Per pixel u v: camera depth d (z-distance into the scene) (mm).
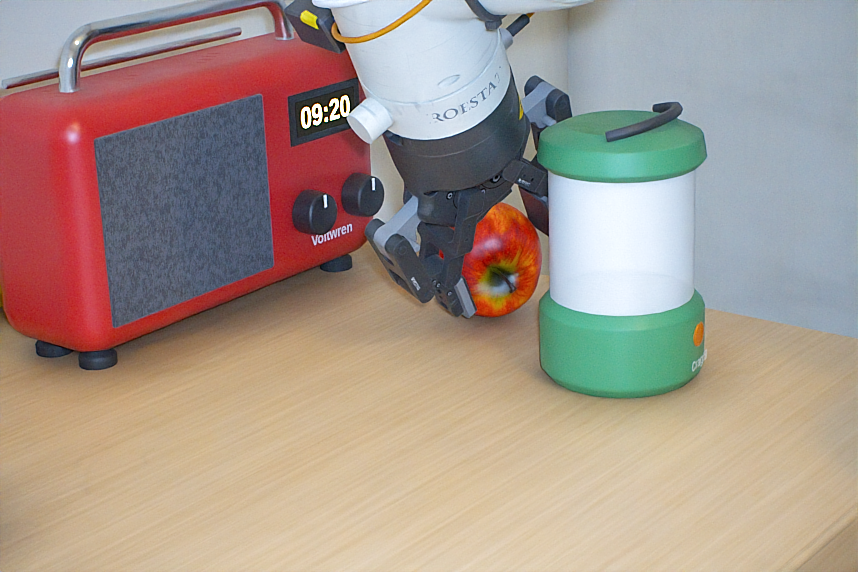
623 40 1608
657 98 1602
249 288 1024
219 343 988
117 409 896
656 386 881
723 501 765
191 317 1034
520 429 851
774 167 1543
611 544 729
